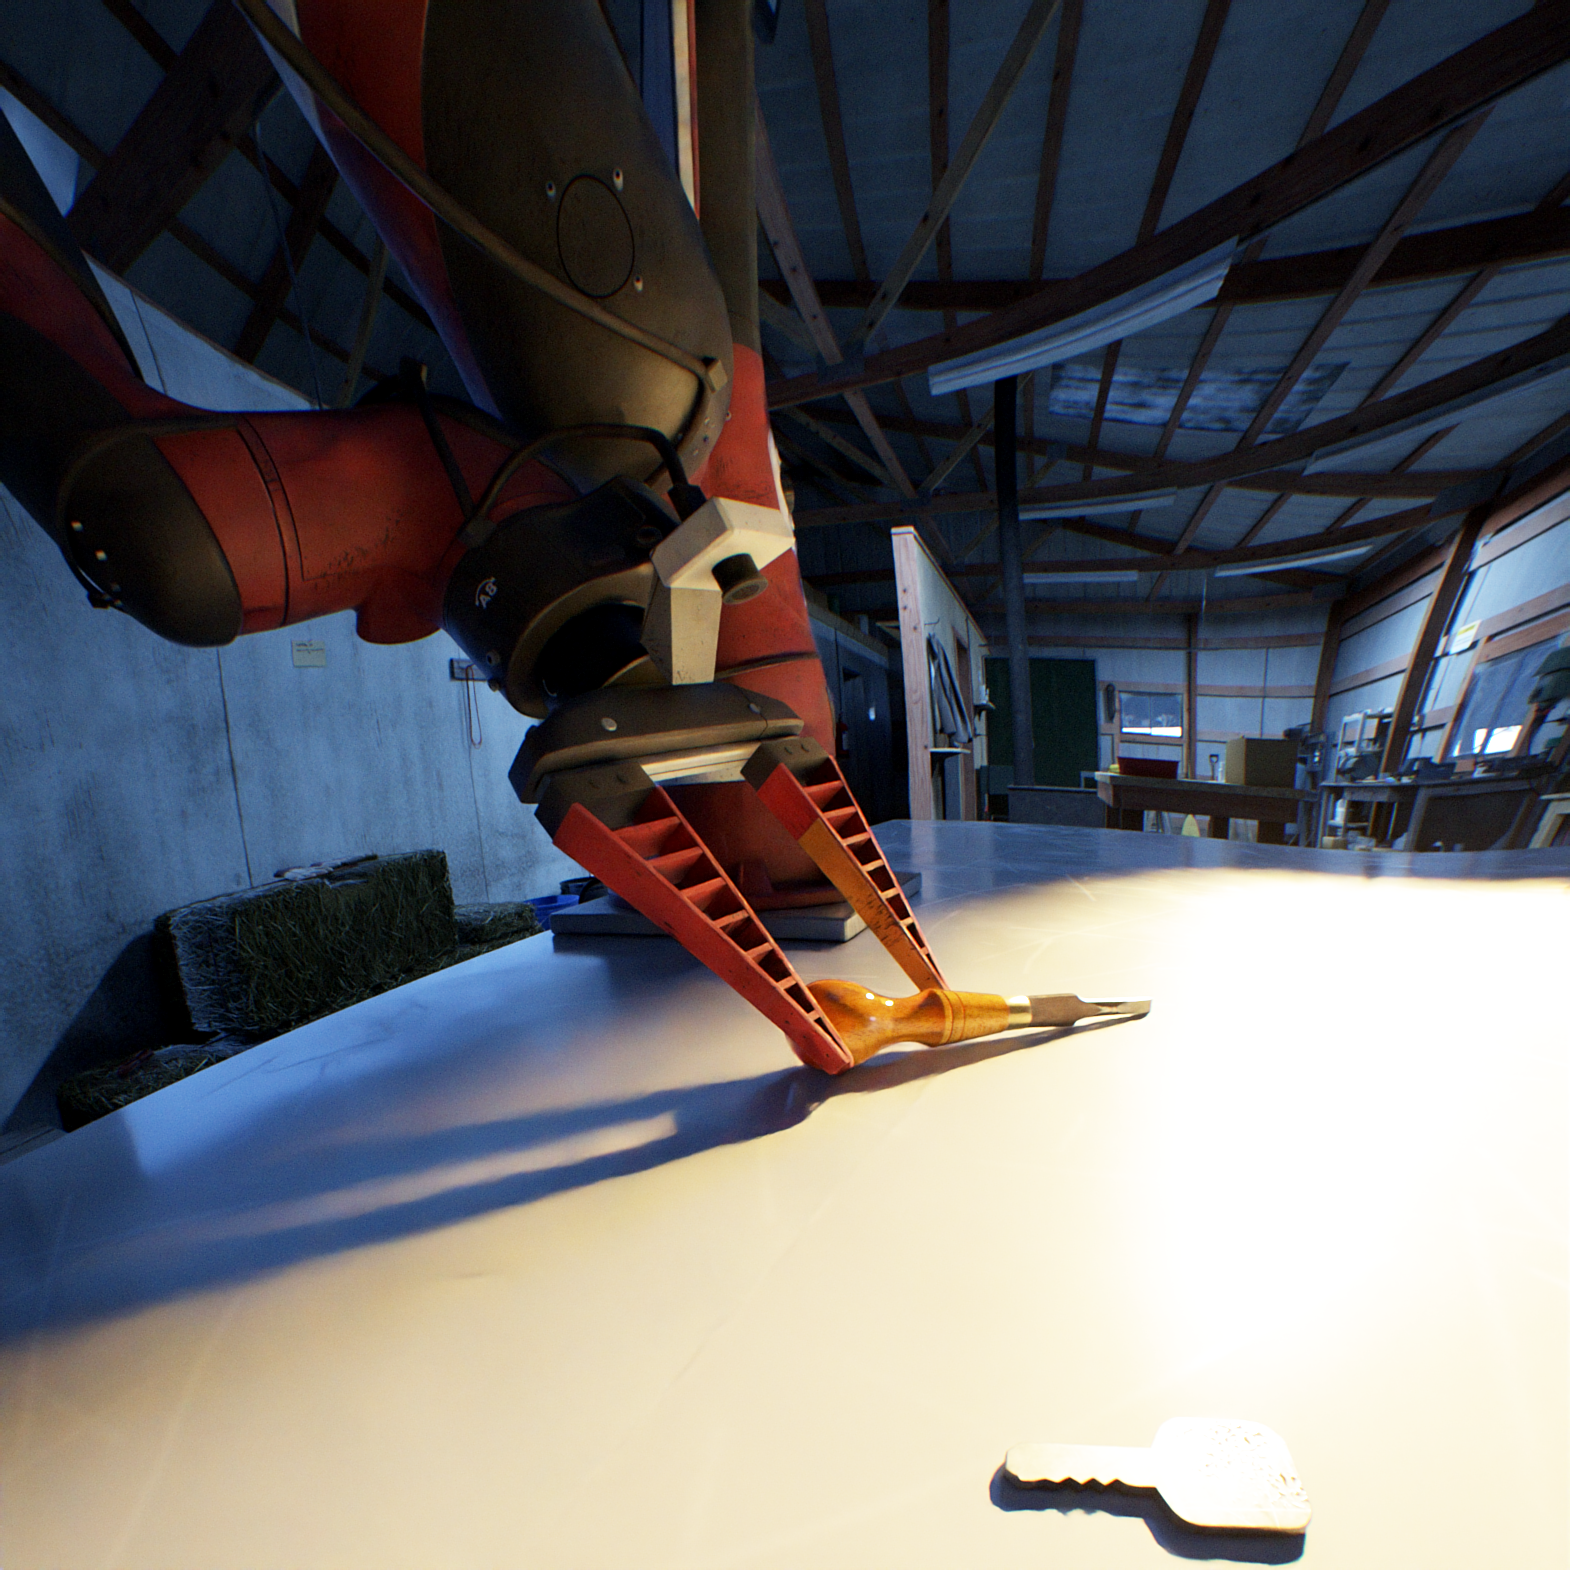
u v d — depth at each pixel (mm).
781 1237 186
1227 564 6025
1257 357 4615
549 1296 172
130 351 250
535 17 221
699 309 264
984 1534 104
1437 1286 132
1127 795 2515
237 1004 1970
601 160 233
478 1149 243
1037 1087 251
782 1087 269
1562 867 700
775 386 3427
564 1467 126
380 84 230
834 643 7778
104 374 212
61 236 232
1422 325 4248
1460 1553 86
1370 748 6184
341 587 278
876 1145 224
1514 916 477
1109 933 458
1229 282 4015
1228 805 2348
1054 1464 111
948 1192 197
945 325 4950
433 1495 121
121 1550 105
